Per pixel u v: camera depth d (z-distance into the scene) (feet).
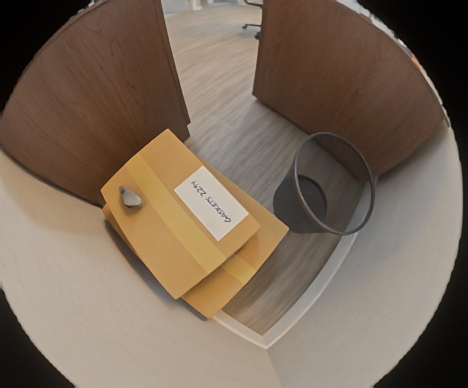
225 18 3.815
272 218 1.393
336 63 0.976
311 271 1.888
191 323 1.155
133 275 1.185
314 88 1.501
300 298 1.787
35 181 0.633
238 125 2.345
